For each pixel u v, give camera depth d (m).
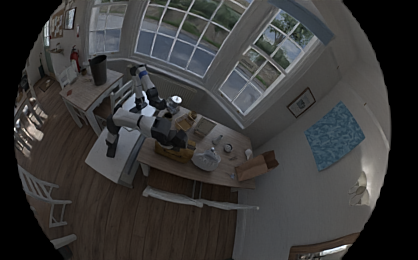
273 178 1.199
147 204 1.025
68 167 0.606
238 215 1.379
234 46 0.989
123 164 0.594
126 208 0.861
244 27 0.781
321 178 0.566
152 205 1.047
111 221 0.648
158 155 0.759
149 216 0.944
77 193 0.545
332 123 0.577
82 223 0.356
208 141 1.053
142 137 1.183
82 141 0.917
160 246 0.735
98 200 0.704
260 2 0.476
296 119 1.130
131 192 1.012
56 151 0.520
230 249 0.970
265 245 0.666
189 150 0.732
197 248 0.876
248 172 0.867
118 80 0.994
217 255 0.858
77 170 0.696
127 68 1.198
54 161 0.438
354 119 0.280
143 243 0.671
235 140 1.245
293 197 0.789
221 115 1.587
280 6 0.376
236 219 1.364
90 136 1.032
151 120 0.372
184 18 0.810
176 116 1.044
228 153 1.084
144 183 1.162
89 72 0.716
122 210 0.819
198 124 0.954
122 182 0.617
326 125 0.656
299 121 1.095
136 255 0.502
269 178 1.263
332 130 0.567
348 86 0.330
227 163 1.007
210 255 0.838
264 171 0.716
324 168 0.575
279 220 0.771
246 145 1.292
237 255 0.830
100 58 0.650
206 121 0.908
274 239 0.638
